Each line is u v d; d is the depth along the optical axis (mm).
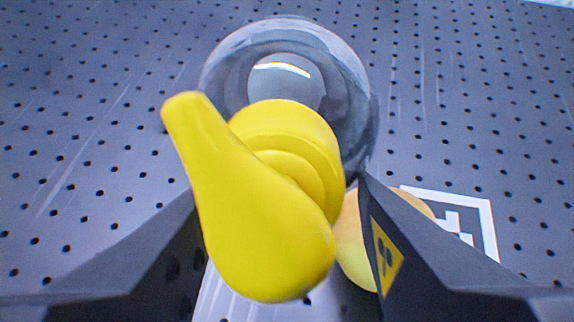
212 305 276
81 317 58
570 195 353
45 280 284
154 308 82
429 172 363
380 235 103
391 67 462
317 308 278
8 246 296
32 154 358
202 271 111
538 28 537
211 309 274
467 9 559
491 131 402
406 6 555
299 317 274
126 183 339
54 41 465
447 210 337
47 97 402
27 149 357
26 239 301
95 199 327
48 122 380
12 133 369
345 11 538
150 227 93
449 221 330
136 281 74
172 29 491
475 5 568
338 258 262
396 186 351
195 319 269
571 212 341
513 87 450
